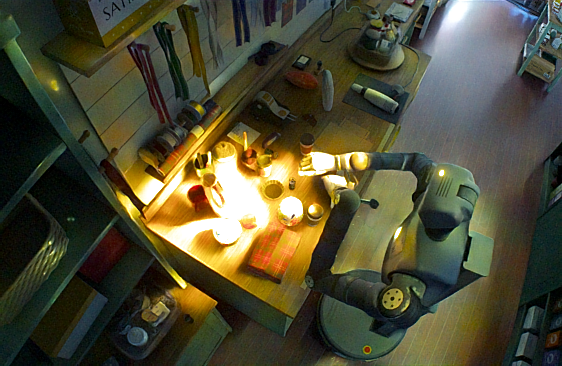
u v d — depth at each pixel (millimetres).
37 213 768
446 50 3593
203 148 1631
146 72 946
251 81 1524
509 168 2812
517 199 2655
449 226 808
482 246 994
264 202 1551
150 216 1473
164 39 974
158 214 1501
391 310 907
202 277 1862
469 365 2004
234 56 1486
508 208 2609
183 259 1735
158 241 1675
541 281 2048
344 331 1879
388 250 1176
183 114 1264
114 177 803
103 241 933
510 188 2707
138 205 955
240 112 1800
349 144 1724
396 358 2038
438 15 3964
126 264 1038
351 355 1814
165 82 1166
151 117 1188
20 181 514
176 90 1179
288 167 1647
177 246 1432
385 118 1820
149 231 1558
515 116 3143
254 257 1342
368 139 1746
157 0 750
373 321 1895
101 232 772
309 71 1984
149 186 1406
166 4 769
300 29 2010
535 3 4509
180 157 1305
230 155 1665
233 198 1555
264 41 1656
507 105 3214
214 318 1578
